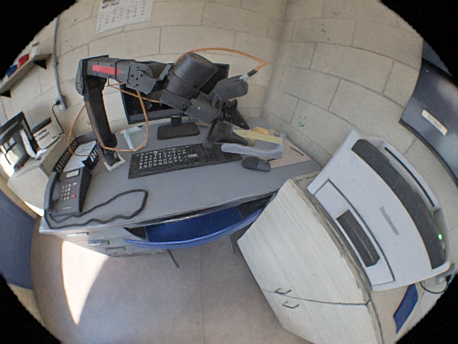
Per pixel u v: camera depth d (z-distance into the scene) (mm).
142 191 389
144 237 534
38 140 260
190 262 831
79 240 335
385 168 130
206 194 422
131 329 296
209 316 534
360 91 312
